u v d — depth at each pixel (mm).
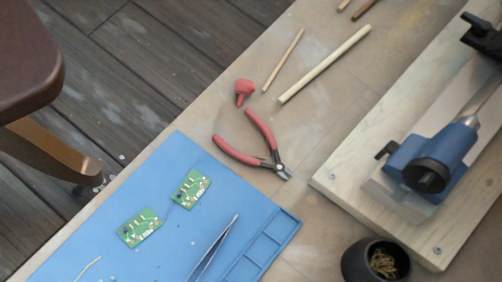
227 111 622
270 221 562
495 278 545
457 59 636
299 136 610
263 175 587
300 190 581
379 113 604
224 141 592
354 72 649
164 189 575
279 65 645
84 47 1648
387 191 534
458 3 695
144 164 587
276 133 611
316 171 591
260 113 622
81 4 1719
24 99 839
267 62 653
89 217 558
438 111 570
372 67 653
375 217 550
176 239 550
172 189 575
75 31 1673
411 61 657
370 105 629
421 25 680
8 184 1445
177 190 573
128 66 1624
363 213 552
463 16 597
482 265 550
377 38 671
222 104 626
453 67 632
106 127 1530
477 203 559
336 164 575
